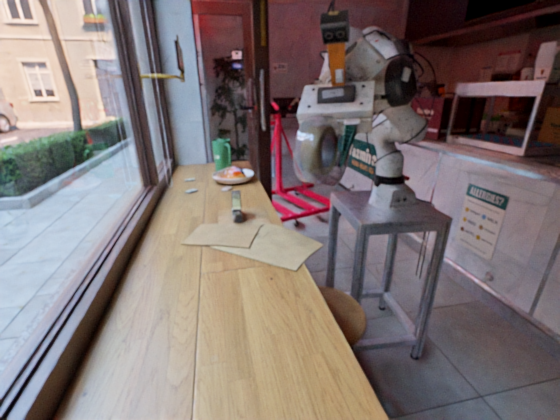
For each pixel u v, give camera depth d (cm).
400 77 60.3
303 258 80.9
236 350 52.7
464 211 197.8
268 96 229.5
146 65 142.2
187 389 45.8
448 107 221.8
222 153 167.7
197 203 122.9
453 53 545.5
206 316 60.7
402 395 133.5
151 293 67.8
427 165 229.4
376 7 482.1
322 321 59.2
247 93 350.4
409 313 182.8
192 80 172.8
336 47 49.6
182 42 164.8
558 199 142.5
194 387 46.3
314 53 495.9
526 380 140.0
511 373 143.5
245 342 54.3
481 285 179.1
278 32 473.3
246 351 52.5
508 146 179.8
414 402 130.5
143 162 119.5
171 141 179.0
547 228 148.5
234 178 145.8
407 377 141.9
